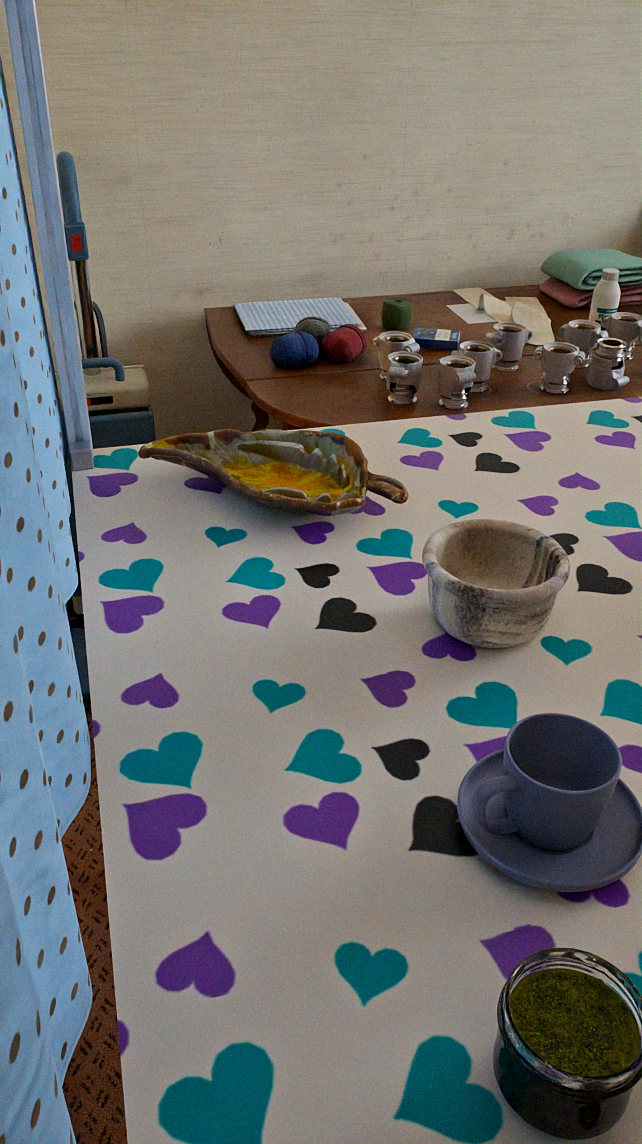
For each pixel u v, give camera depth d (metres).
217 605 0.966
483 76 1.974
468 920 0.654
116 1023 1.456
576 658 0.901
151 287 2.022
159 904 0.662
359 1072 0.564
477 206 2.120
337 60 1.883
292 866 0.691
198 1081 0.558
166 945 0.635
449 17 1.896
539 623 0.890
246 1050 0.575
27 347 0.827
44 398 0.872
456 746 0.798
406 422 1.351
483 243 2.170
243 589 0.991
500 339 1.707
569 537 1.089
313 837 0.714
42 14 1.711
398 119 1.974
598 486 1.195
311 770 0.772
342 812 0.735
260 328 1.879
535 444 1.296
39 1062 0.357
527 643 0.919
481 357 1.618
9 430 0.559
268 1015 0.594
